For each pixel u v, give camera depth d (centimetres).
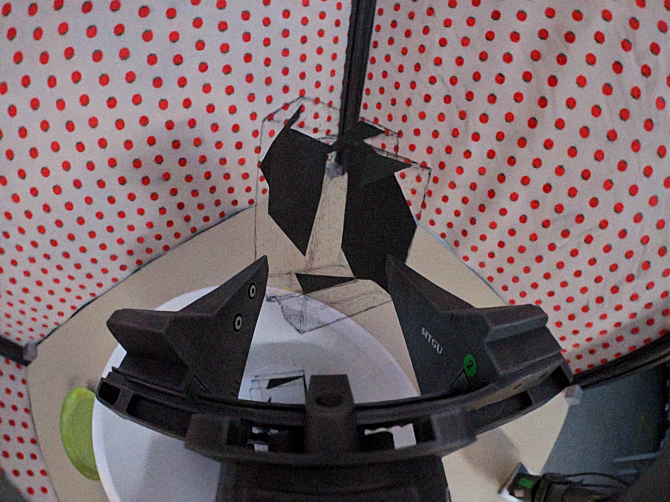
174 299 16.1
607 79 11.8
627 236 18.6
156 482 9.5
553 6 11.3
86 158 22.4
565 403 30.1
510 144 32.2
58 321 28.6
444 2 23.6
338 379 5.3
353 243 18.3
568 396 29.9
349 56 43.1
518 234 39.2
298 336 22.7
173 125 31.7
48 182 17.8
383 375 15.3
